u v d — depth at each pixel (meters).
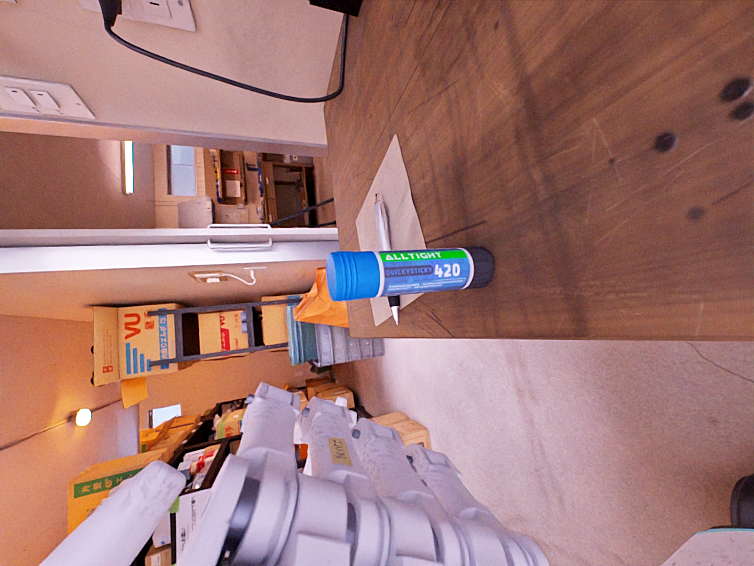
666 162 0.091
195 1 0.355
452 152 0.191
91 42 0.385
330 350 2.253
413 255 0.149
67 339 2.761
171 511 1.701
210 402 4.340
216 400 4.370
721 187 0.081
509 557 0.065
